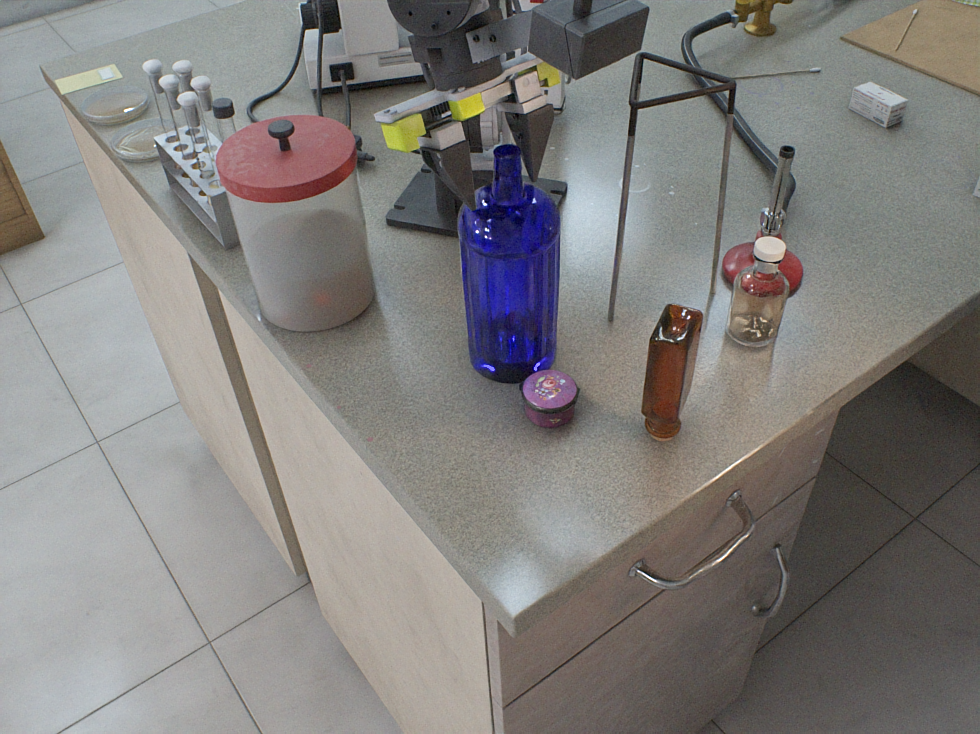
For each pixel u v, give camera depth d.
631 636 0.918
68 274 2.384
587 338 0.868
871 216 0.991
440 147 0.681
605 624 0.854
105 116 1.235
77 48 3.421
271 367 0.965
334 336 0.885
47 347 2.176
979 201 1.004
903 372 1.993
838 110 1.161
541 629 0.769
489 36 0.638
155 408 2.011
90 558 1.727
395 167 1.105
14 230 2.449
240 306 0.938
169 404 2.018
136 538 1.756
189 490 1.838
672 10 1.405
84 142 1.354
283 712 1.489
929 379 1.974
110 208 1.434
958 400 1.925
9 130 2.975
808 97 1.189
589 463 0.756
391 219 1.009
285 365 0.888
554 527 0.711
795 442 0.893
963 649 1.515
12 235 2.453
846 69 1.242
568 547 0.697
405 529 0.805
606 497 0.730
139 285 1.557
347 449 0.849
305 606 1.633
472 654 0.809
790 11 1.387
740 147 1.105
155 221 1.151
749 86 1.217
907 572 1.628
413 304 0.915
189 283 1.147
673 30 1.353
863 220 0.987
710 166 1.077
